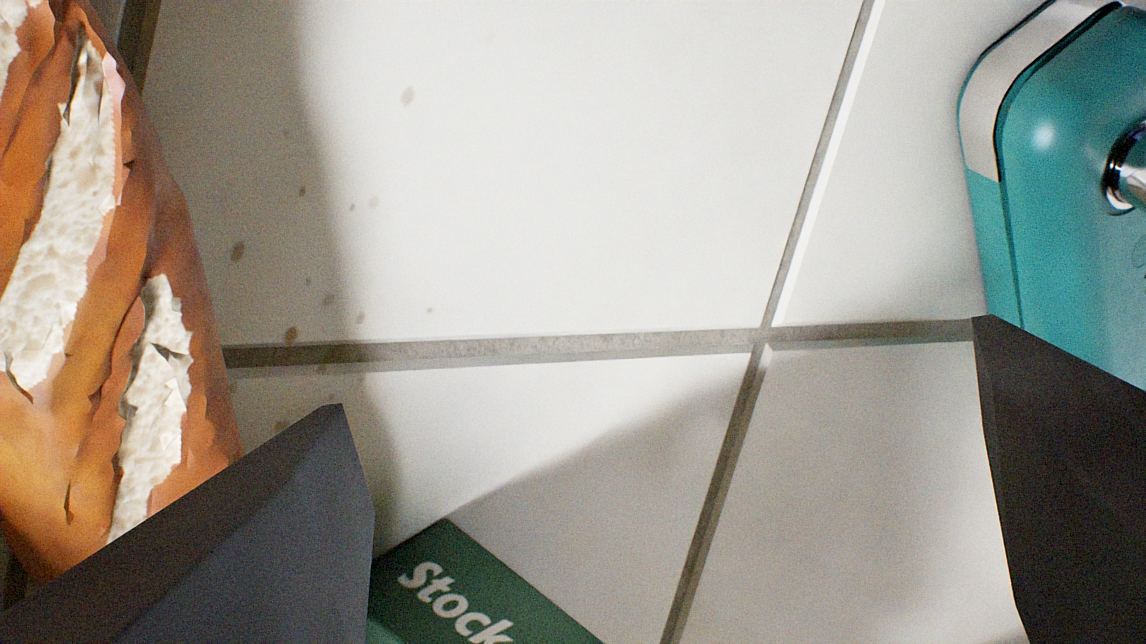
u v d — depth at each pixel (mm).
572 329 393
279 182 336
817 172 421
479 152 360
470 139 358
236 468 143
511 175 367
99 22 279
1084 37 428
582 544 421
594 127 375
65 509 306
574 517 416
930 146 438
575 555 421
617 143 380
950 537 506
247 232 337
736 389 431
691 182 397
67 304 289
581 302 392
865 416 463
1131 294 456
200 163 325
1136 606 108
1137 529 106
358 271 354
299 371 356
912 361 466
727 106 394
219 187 330
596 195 382
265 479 140
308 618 141
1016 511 135
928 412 478
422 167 354
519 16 353
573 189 378
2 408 294
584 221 383
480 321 377
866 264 441
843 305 442
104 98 281
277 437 149
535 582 417
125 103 282
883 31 414
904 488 485
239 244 336
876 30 412
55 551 313
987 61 431
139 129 285
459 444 387
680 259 404
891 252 445
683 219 400
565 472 409
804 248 426
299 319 351
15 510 311
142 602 120
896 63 420
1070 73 422
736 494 446
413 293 364
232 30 319
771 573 466
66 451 299
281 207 339
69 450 299
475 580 377
